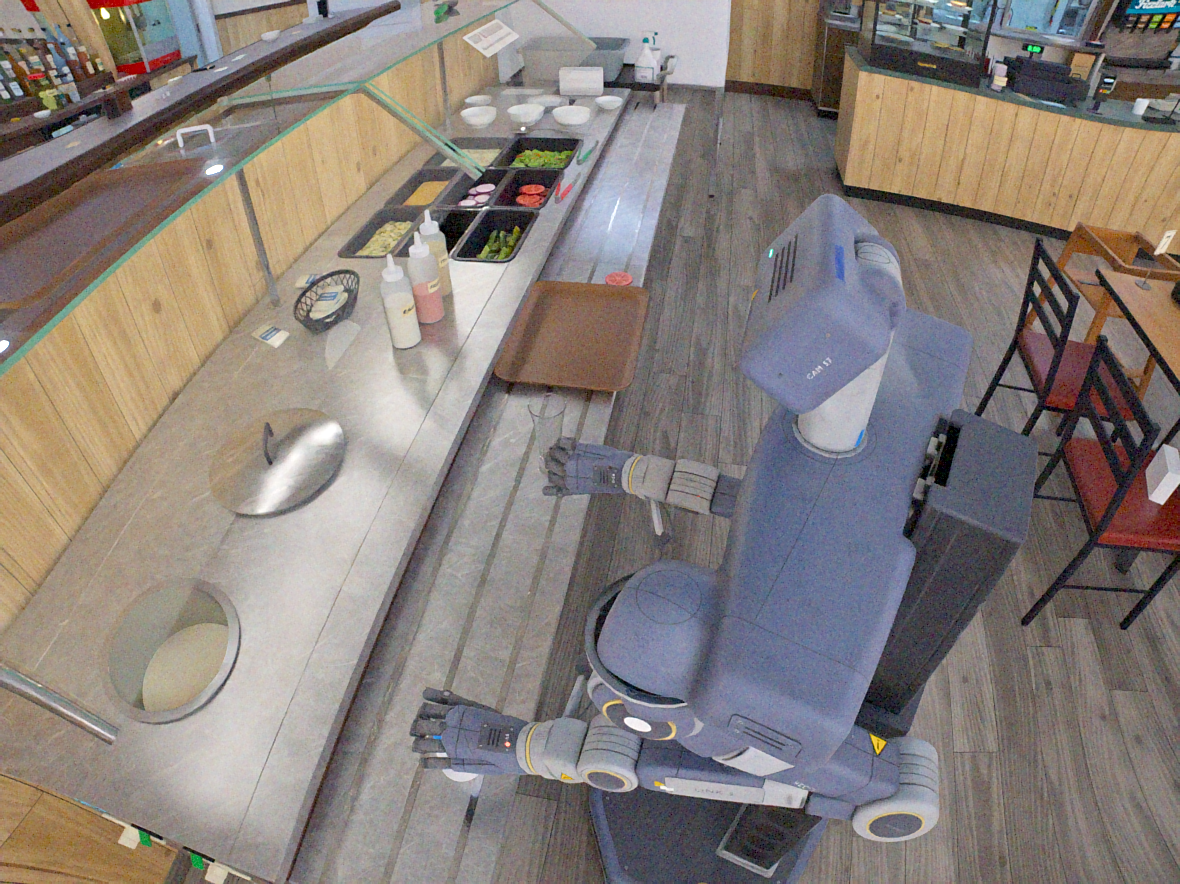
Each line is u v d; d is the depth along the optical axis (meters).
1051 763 1.521
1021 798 1.464
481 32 1.666
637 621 0.493
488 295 1.629
